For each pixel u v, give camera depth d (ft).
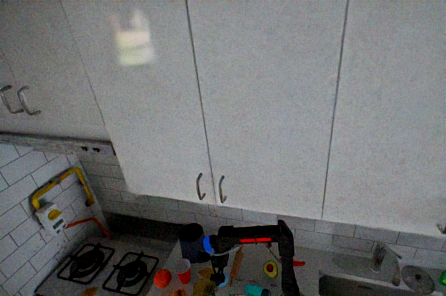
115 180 5.052
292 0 1.916
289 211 2.950
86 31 2.442
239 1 2.003
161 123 2.766
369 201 2.625
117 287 4.160
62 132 3.322
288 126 2.428
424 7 1.752
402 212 2.596
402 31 1.848
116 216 5.619
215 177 2.963
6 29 2.647
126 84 2.628
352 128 2.290
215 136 2.682
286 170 2.680
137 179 3.299
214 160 2.843
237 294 3.939
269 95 2.322
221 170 2.890
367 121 2.227
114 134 3.009
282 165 2.662
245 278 4.214
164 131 2.810
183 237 4.369
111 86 2.684
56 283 4.401
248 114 2.466
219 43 2.200
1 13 2.567
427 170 2.316
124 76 2.587
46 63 2.738
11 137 3.472
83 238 5.241
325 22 1.935
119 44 2.427
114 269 4.548
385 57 1.955
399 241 4.126
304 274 4.230
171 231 5.412
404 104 2.088
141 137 2.932
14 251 3.993
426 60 1.901
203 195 3.087
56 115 3.082
